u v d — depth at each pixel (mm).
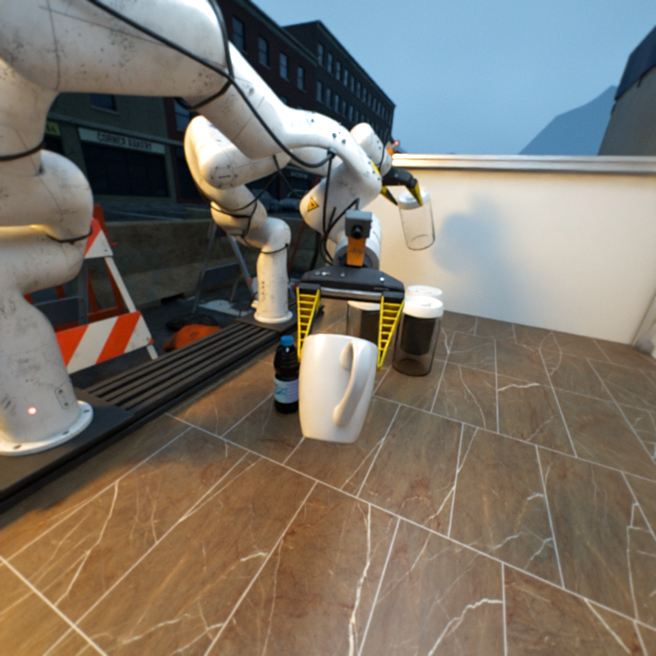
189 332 2204
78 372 2027
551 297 1202
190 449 549
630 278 1084
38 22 246
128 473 495
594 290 1138
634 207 1019
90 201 454
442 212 1260
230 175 630
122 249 2993
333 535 424
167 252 3423
